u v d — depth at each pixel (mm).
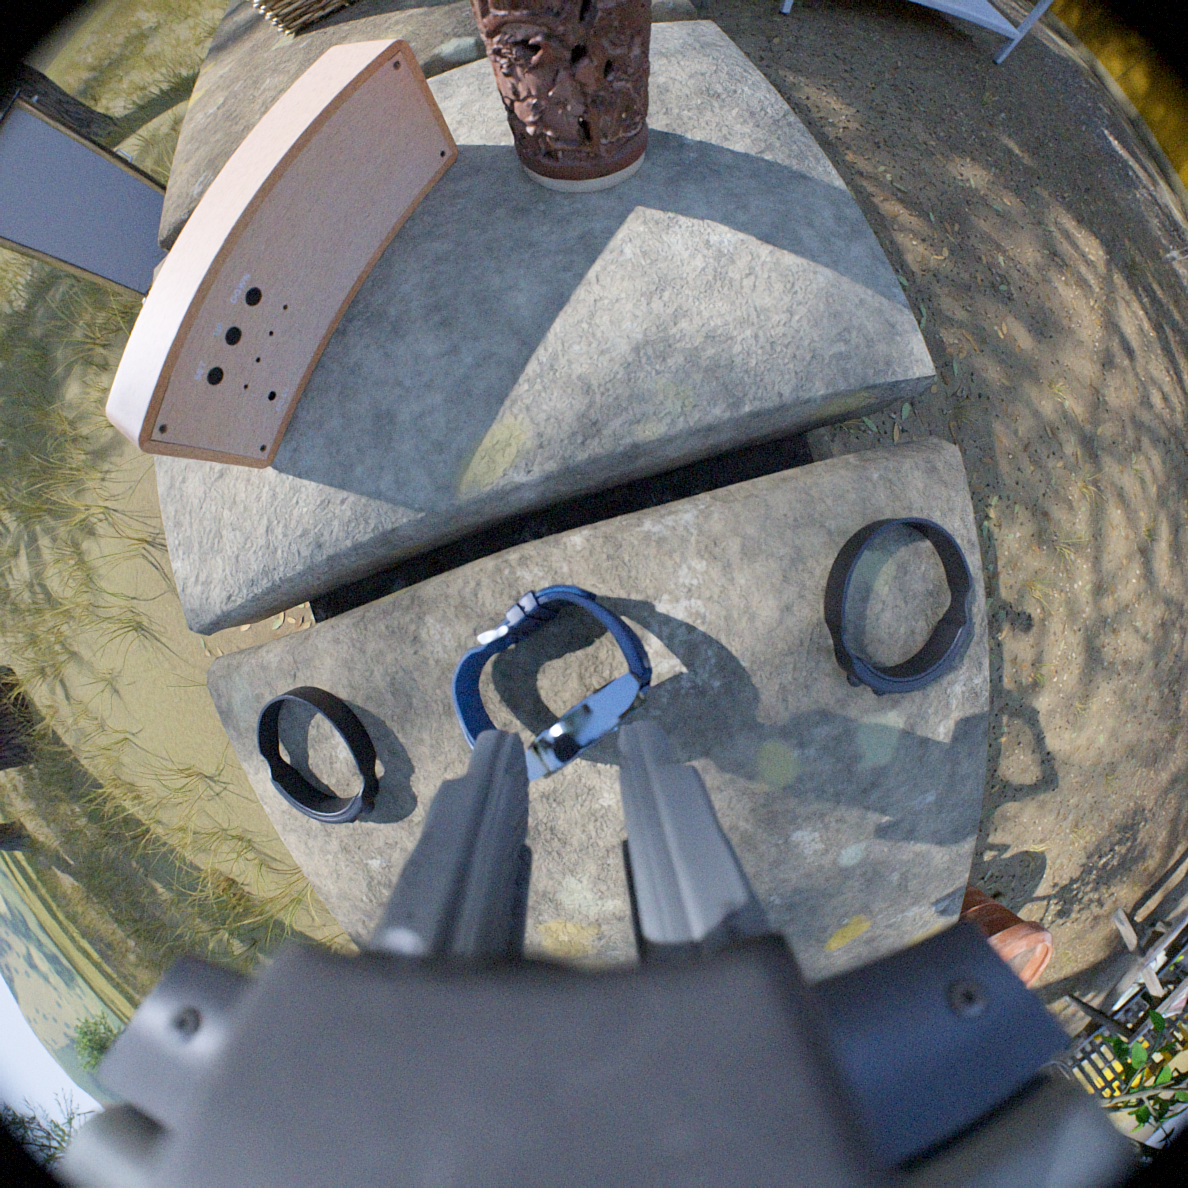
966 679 157
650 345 147
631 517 169
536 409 154
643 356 148
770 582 158
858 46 511
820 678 162
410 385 155
